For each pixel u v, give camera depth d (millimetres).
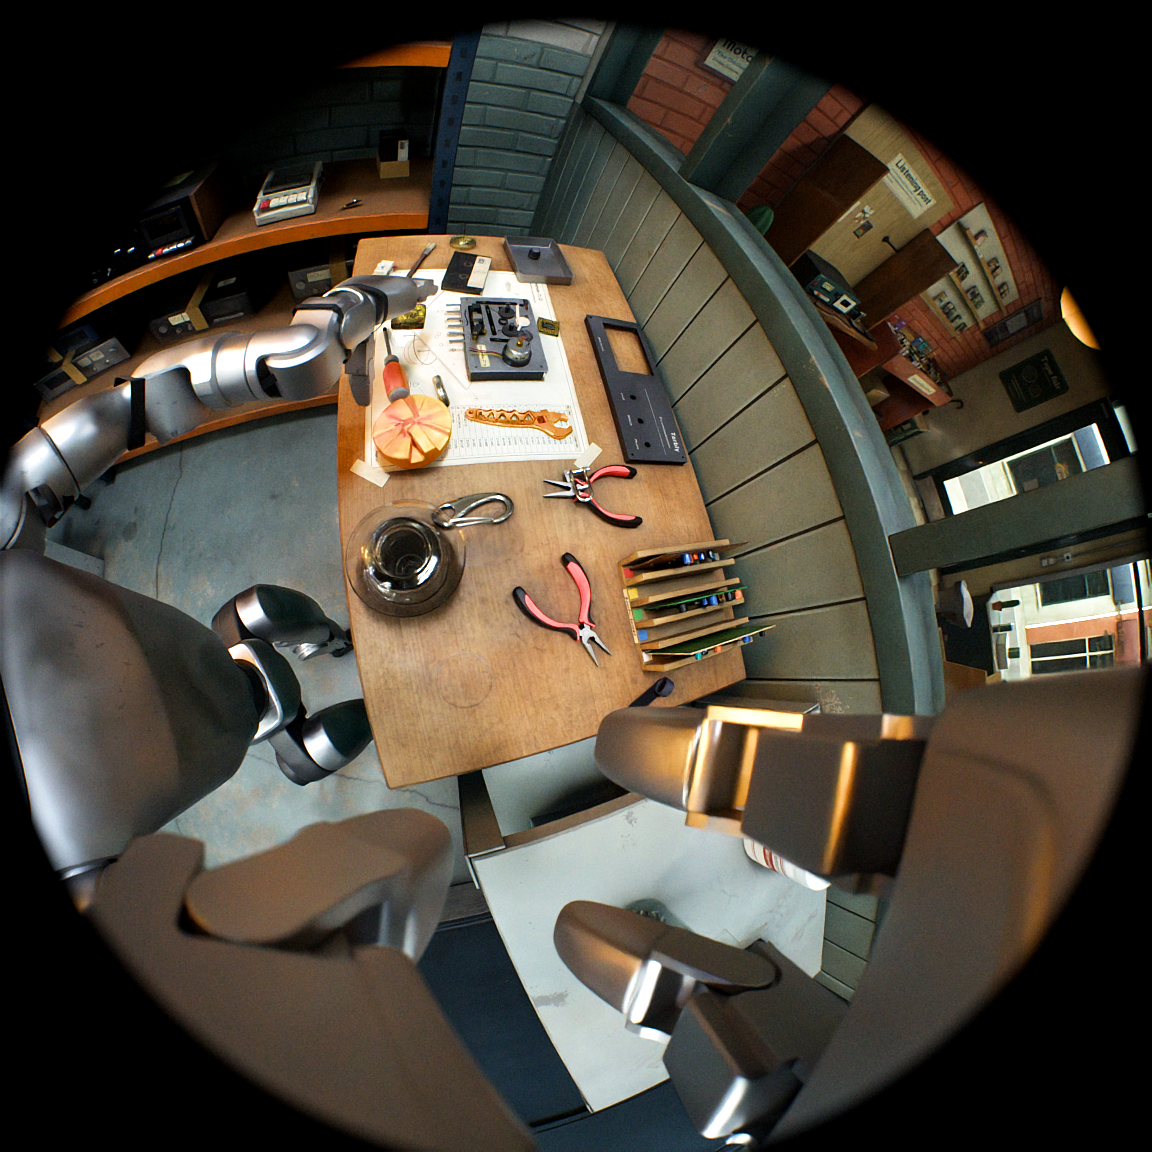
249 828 837
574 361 507
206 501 943
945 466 2411
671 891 294
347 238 669
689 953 56
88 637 108
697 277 438
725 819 62
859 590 350
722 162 311
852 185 554
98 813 76
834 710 398
